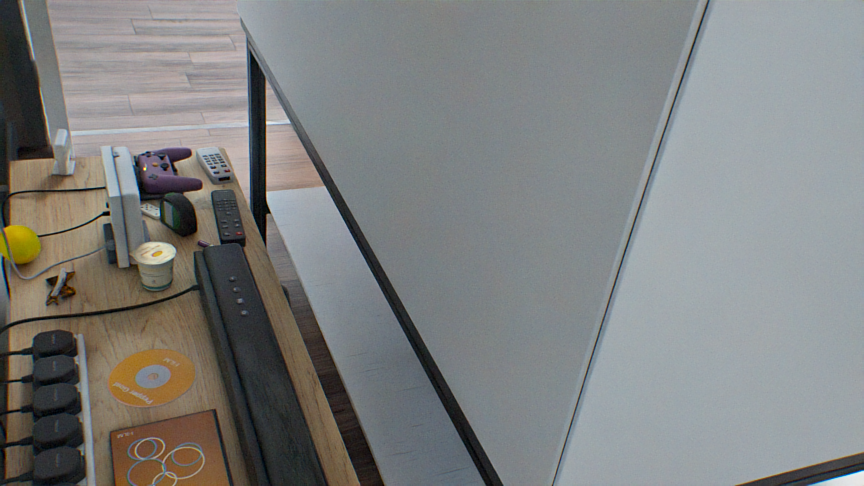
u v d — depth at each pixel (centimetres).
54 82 172.3
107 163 135.8
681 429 74.7
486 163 75.8
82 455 100.0
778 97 54.0
